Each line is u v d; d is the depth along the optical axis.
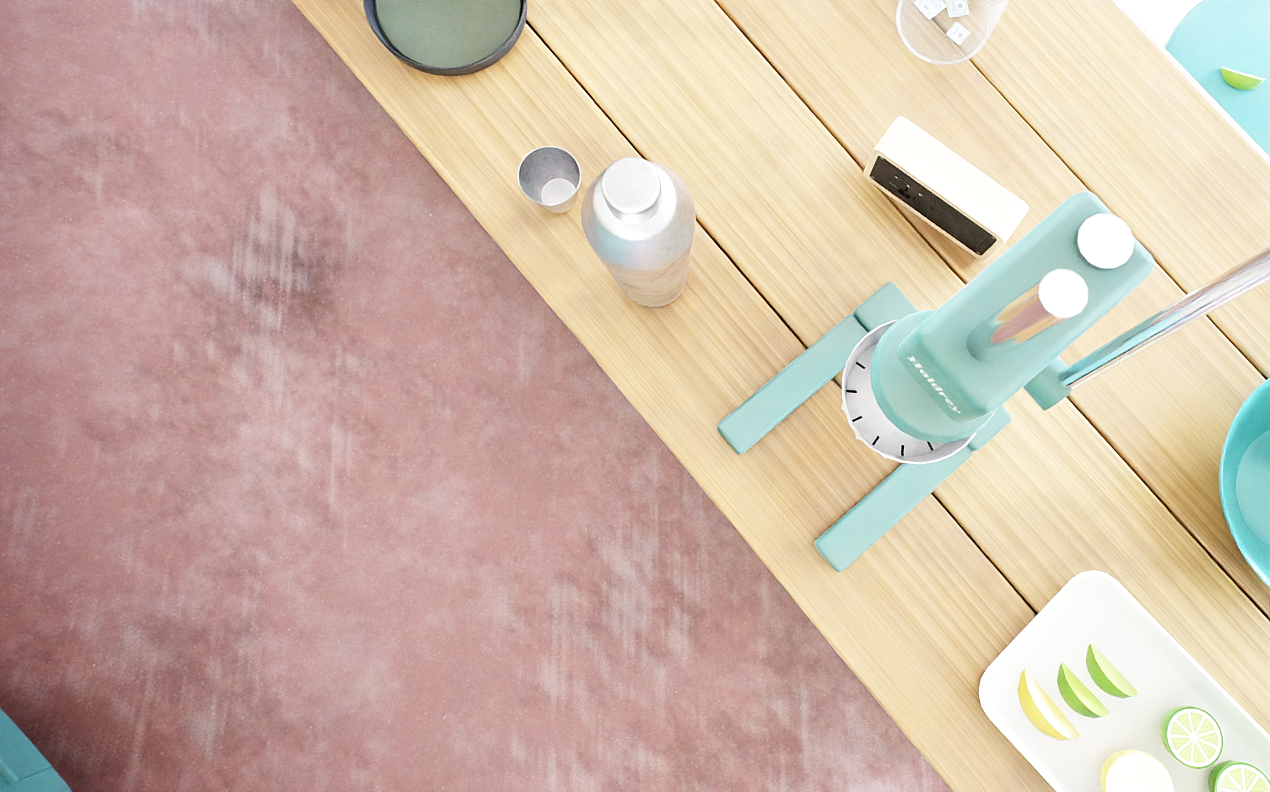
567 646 1.677
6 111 1.786
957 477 0.851
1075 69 0.932
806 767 1.667
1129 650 0.829
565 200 0.819
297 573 1.671
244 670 1.638
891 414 0.550
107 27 1.827
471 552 1.696
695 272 0.869
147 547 1.664
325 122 1.823
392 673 1.651
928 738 0.808
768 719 1.677
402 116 0.878
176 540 1.669
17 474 1.676
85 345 1.720
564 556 1.705
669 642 1.690
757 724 1.674
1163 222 0.909
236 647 1.644
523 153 0.879
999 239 0.826
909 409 0.545
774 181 0.891
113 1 1.836
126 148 1.788
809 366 0.838
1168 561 0.849
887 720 1.690
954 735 0.810
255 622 1.652
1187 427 0.873
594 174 0.880
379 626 1.663
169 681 1.629
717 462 0.839
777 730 1.675
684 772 1.652
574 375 1.765
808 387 0.834
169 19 1.838
